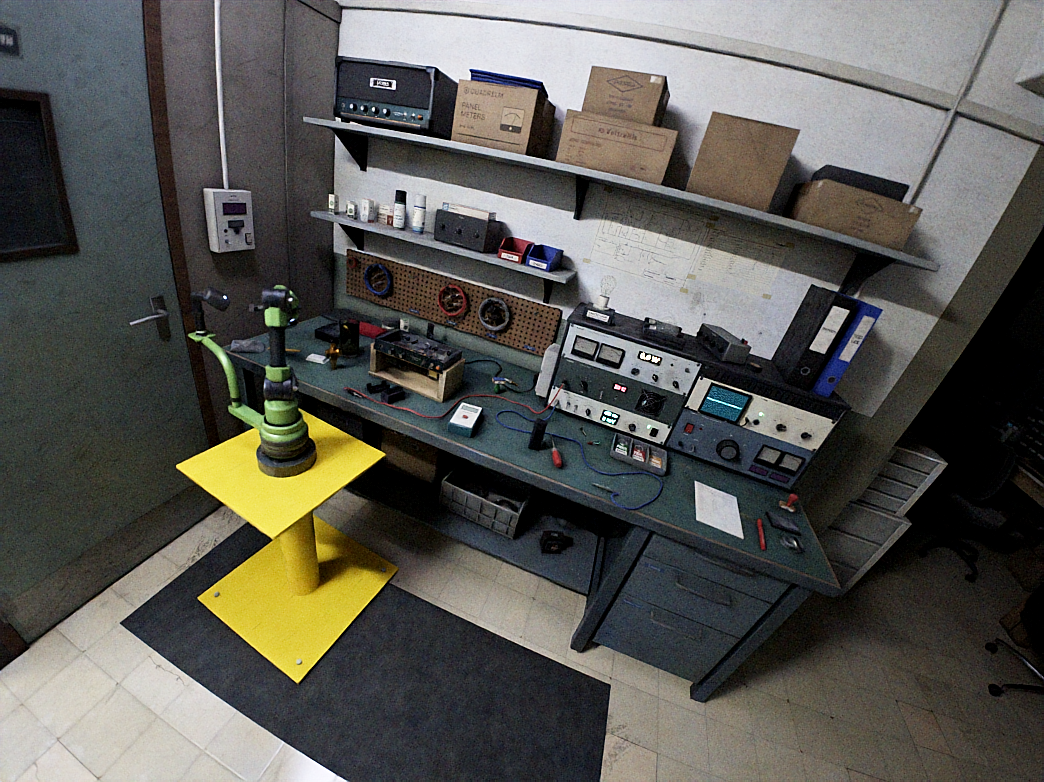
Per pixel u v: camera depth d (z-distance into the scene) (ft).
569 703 4.500
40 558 3.548
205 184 4.117
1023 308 9.452
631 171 3.908
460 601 5.409
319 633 4.559
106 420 3.893
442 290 5.899
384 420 4.251
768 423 4.272
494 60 4.571
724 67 3.905
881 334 4.424
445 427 4.276
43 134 2.703
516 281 5.658
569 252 5.253
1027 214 3.469
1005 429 8.744
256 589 4.833
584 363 4.698
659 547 3.956
